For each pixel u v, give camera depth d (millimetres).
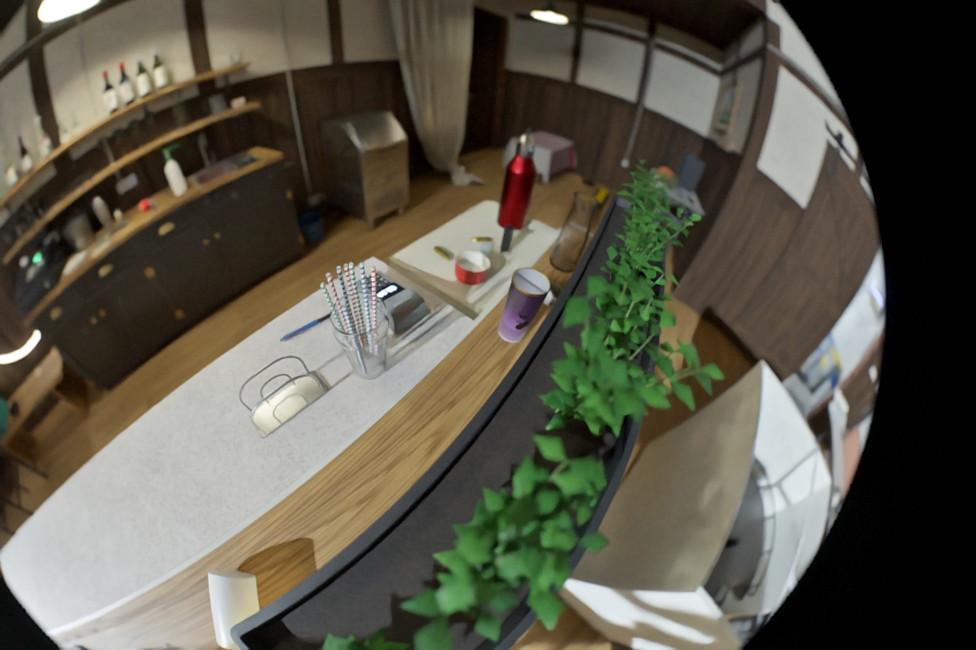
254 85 1477
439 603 95
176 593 191
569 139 3431
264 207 1707
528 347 319
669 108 2008
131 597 146
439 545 198
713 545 190
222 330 1730
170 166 1147
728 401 539
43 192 687
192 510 308
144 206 1143
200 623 165
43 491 597
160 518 283
